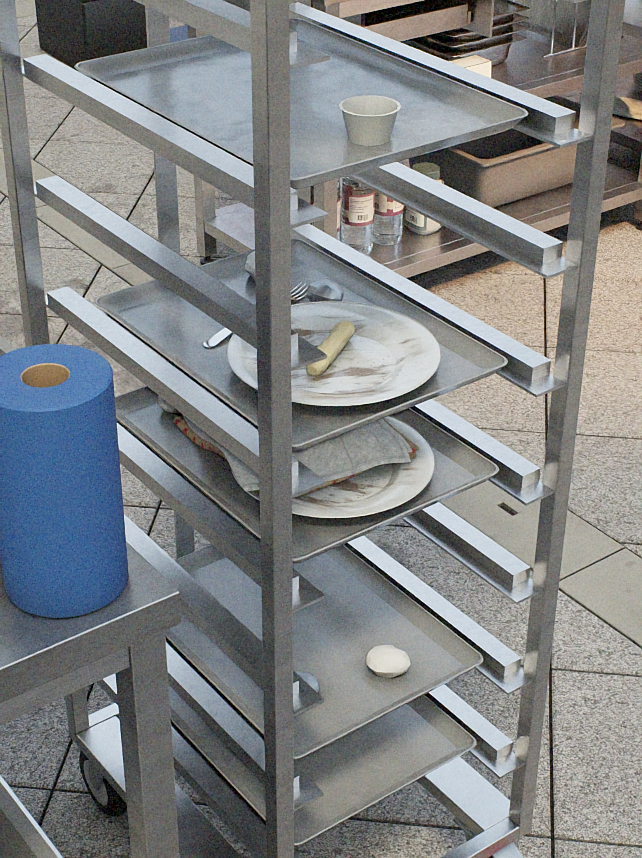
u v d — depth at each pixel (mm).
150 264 1610
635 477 3168
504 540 2974
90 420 1302
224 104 1630
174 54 1762
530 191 4076
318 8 3249
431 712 2104
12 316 3789
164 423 1920
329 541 1702
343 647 2003
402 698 1917
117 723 2269
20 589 1391
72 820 2337
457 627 2013
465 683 2613
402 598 2078
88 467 1323
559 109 1571
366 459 1797
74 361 1347
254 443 1569
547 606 1889
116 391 3470
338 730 1868
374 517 1743
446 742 2062
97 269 4030
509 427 3341
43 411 1276
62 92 1654
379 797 1966
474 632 2005
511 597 1858
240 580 2127
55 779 2422
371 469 1818
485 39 3767
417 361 1721
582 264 1634
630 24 4187
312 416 1648
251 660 1728
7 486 1330
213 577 2133
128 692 1486
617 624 2753
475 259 4082
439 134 1555
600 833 2319
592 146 1561
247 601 2087
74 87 1626
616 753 2468
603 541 2972
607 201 4089
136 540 1927
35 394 1297
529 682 1949
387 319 1805
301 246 2004
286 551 1545
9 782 2411
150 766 1535
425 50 3824
